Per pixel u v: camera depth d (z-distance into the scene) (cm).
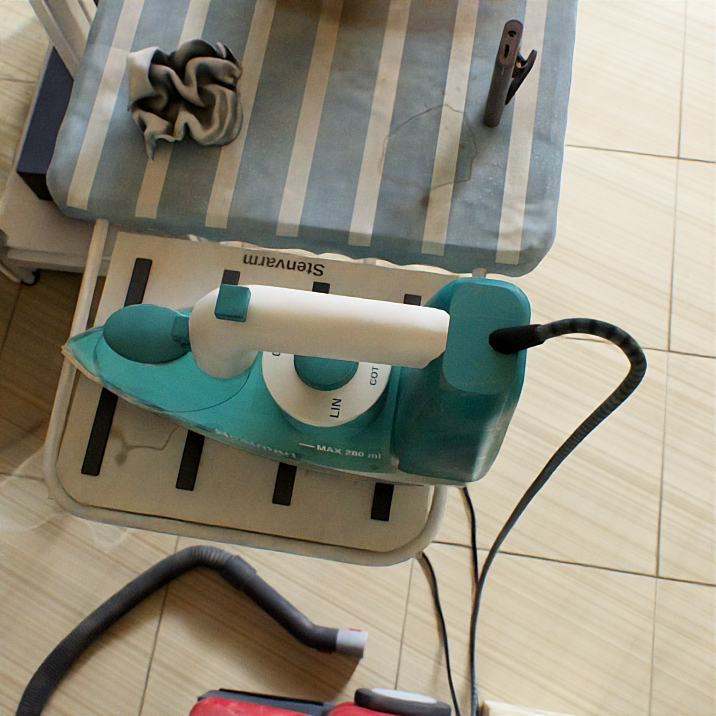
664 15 168.5
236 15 63.7
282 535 52.9
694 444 142.1
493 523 139.3
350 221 58.1
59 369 150.5
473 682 109.9
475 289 40.2
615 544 137.6
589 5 169.9
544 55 61.6
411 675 132.7
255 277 58.3
